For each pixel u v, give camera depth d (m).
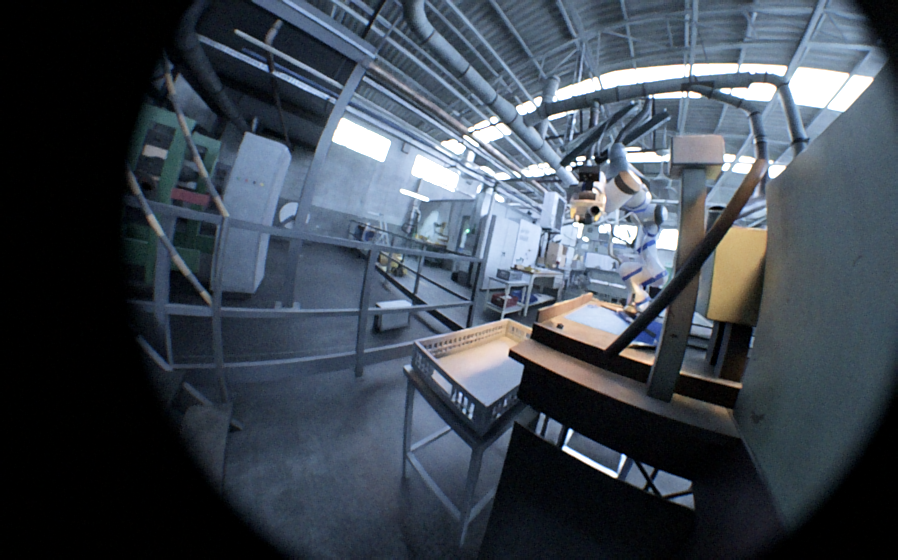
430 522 0.419
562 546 0.210
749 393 0.168
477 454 0.402
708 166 0.265
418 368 0.610
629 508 0.191
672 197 10.907
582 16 3.230
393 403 1.003
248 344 0.841
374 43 3.834
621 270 1.008
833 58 1.384
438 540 0.359
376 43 3.863
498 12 3.243
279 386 0.716
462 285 4.994
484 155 4.643
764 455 0.098
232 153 3.189
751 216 8.737
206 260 1.415
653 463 0.238
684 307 0.257
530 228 6.241
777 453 0.085
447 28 3.673
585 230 16.898
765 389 0.142
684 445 0.223
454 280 5.094
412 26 1.328
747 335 0.243
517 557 0.239
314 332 1.364
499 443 0.914
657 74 4.070
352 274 3.397
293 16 1.038
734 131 4.523
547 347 0.403
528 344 0.403
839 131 0.082
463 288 4.699
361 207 6.844
